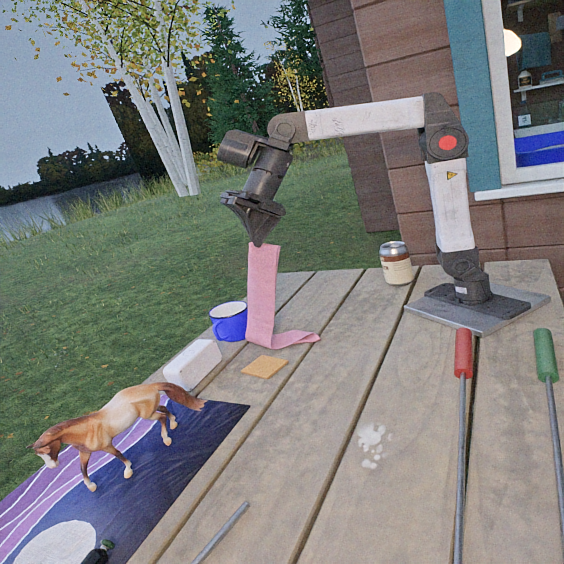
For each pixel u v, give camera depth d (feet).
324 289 3.617
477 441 1.683
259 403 2.252
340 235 13.412
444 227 2.444
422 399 2.002
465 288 2.609
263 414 2.196
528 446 1.601
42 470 2.063
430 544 1.317
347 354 2.538
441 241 2.486
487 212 3.507
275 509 1.576
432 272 3.469
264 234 2.563
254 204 2.396
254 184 2.390
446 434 1.756
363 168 12.101
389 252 3.199
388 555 1.312
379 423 1.909
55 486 1.937
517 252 3.588
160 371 2.829
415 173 3.559
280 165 2.392
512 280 3.010
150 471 1.910
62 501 1.833
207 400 2.162
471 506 1.414
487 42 2.974
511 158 3.321
